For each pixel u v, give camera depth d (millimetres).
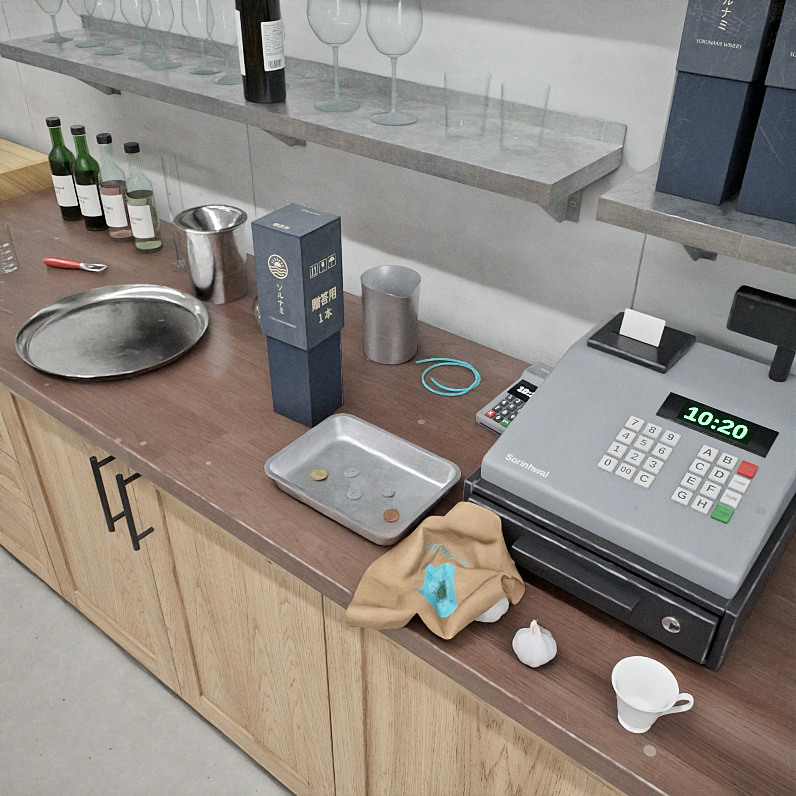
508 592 1028
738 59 952
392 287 1530
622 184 1110
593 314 1426
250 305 1695
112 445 1319
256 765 1841
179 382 1452
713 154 1021
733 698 926
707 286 1271
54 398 1406
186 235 1614
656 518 965
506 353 1594
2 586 2272
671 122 1036
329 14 1497
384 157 1271
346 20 1478
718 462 996
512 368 1503
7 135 2461
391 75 1470
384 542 1106
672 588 935
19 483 1851
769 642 992
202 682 1699
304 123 1347
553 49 1256
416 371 1491
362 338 1587
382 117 1367
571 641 990
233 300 1707
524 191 1138
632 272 1342
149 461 1267
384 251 1679
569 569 988
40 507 1833
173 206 2081
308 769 1522
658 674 887
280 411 1369
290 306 1222
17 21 2152
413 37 1405
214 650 1575
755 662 967
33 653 2087
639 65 1185
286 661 1387
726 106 986
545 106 1307
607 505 988
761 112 962
